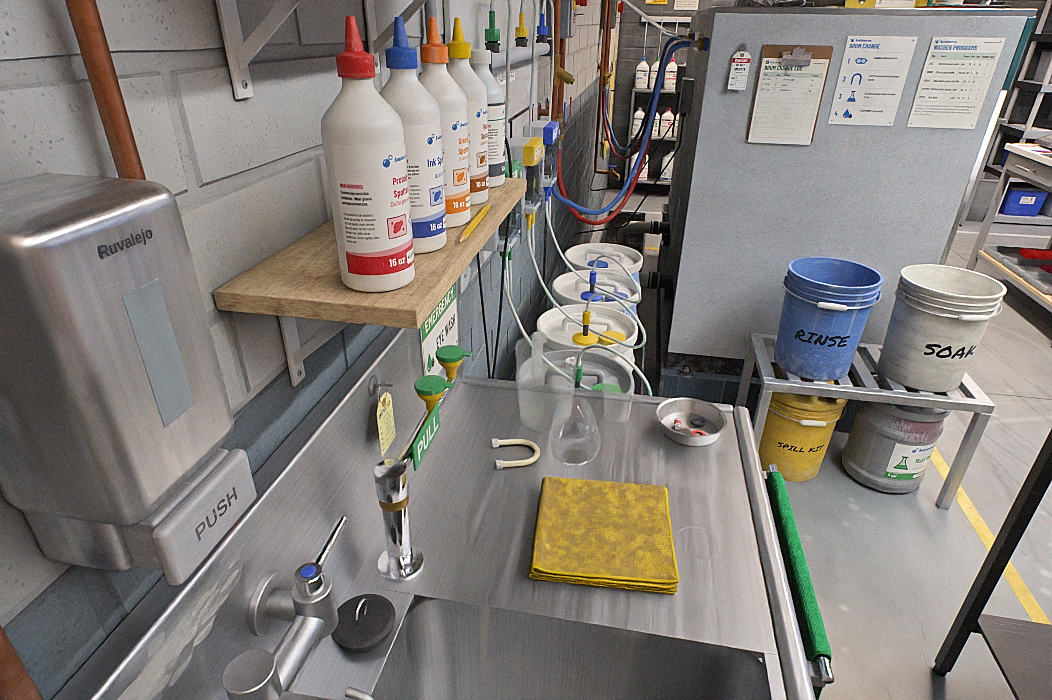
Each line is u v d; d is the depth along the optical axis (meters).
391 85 0.580
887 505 2.321
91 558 0.399
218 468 0.435
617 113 6.214
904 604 1.928
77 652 0.451
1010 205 5.596
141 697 0.473
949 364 2.096
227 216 0.562
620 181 6.520
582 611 0.812
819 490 2.387
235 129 0.562
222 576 0.556
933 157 2.214
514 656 0.854
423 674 0.880
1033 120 5.250
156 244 0.359
